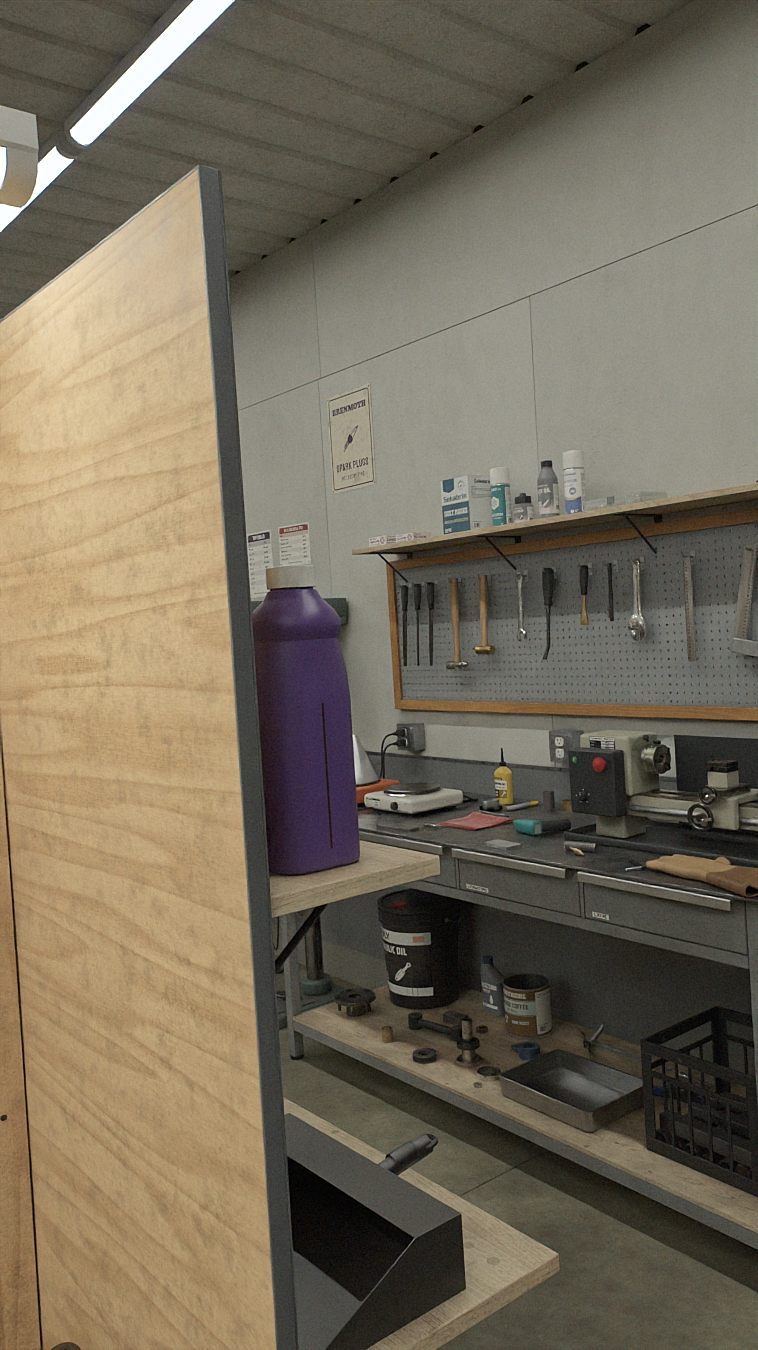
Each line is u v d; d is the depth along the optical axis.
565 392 3.414
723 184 2.928
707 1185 2.526
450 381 3.830
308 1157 1.192
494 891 2.921
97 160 3.692
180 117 3.461
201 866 0.933
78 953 1.171
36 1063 1.300
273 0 2.867
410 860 1.002
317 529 4.544
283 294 4.616
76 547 1.097
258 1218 0.896
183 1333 1.025
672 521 3.087
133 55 3.020
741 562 2.935
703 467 3.035
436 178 3.814
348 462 4.336
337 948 4.652
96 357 1.025
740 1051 3.082
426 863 1.005
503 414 3.636
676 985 3.241
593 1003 3.508
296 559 4.682
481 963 3.924
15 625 1.253
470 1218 1.186
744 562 2.892
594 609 3.352
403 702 4.114
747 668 2.943
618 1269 2.489
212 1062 0.942
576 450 3.230
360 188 4.046
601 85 3.225
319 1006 3.907
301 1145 1.220
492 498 3.500
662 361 3.119
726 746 2.843
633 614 3.186
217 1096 0.939
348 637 4.425
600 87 3.228
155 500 0.952
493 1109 2.990
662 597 3.147
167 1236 1.039
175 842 0.969
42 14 2.845
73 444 1.083
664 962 3.269
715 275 2.965
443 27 3.012
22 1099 1.327
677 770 2.972
